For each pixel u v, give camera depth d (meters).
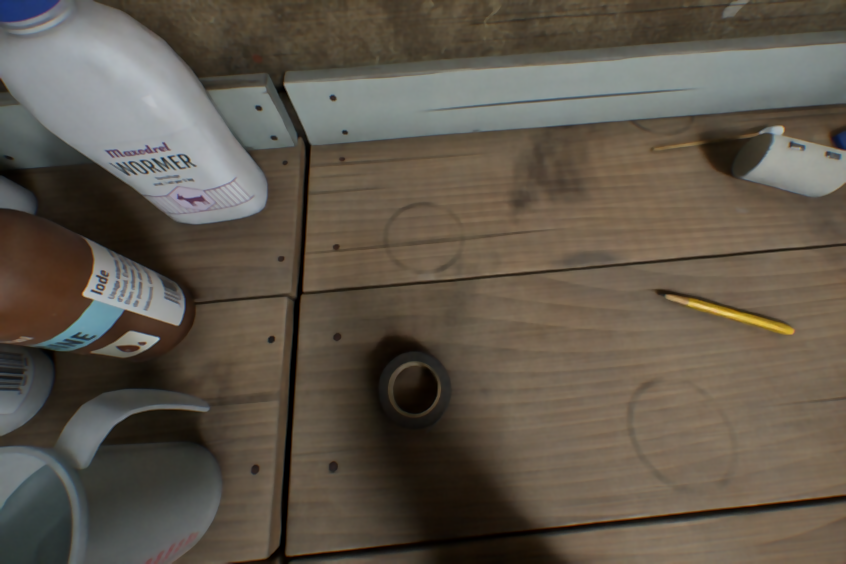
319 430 0.258
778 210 0.333
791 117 0.383
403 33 0.296
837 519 0.231
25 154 0.349
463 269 0.312
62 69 0.185
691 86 0.347
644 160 0.361
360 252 0.320
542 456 0.249
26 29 0.171
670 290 0.301
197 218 0.319
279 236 0.329
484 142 0.374
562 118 0.371
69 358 0.283
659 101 0.362
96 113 0.207
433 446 0.253
